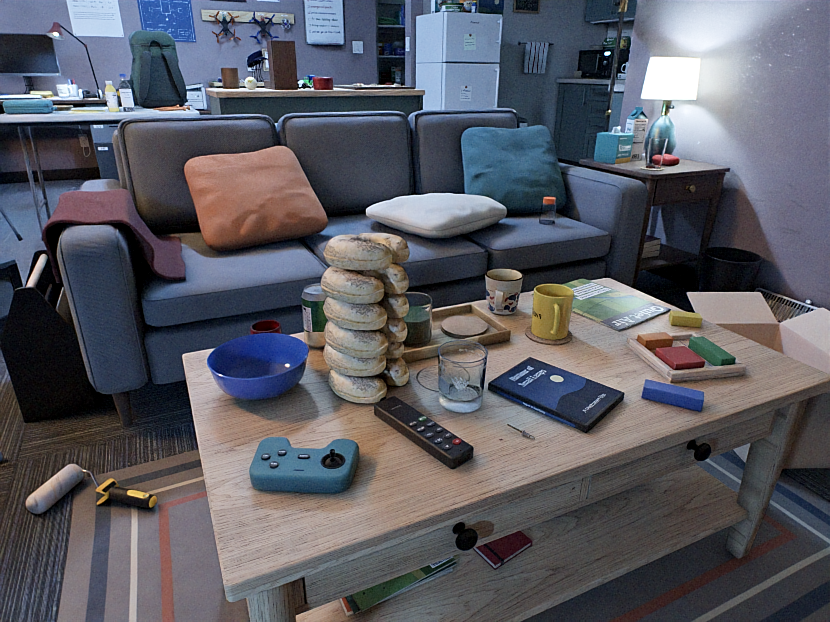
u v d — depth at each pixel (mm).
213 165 1929
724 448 1038
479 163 2299
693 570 1196
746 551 1228
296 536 677
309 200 1960
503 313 1288
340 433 869
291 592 687
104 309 1458
